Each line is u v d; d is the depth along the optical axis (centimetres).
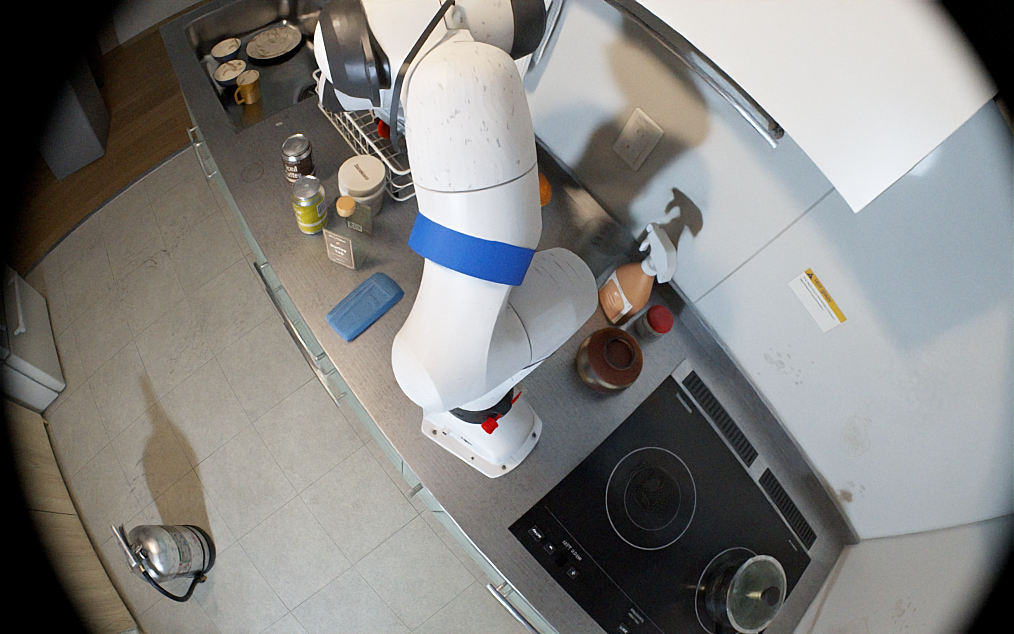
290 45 126.7
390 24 31.0
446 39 32.7
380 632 131.8
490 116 32.4
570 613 73.6
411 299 87.3
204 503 129.9
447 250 39.0
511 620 144.7
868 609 67.3
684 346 99.5
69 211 143.8
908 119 21.4
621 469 85.5
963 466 57.0
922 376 59.6
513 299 48.5
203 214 165.9
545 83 91.4
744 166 69.4
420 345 44.7
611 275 91.8
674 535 83.2
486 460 79.3
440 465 78.0
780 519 90.2
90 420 122.7
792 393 87.8
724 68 30.8
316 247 85.8
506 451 75.5
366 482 150.2
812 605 84.0
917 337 57.7
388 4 30.6
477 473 79.1
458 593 144.1
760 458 94.3
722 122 67.5
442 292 42.9
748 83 30.1
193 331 149.3
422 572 143.8
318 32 31.4
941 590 52.9
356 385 78.9
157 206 160.3
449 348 44.3
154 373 138.9
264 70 121.7
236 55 117.5
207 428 139.5
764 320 84.4
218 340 151.4
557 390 88.4
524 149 35.9
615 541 80.1
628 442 87.8
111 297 141.2
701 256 88.6
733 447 93.1
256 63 122.1
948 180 41.6
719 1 27.0
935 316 53.2
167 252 155.6
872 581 73.5
